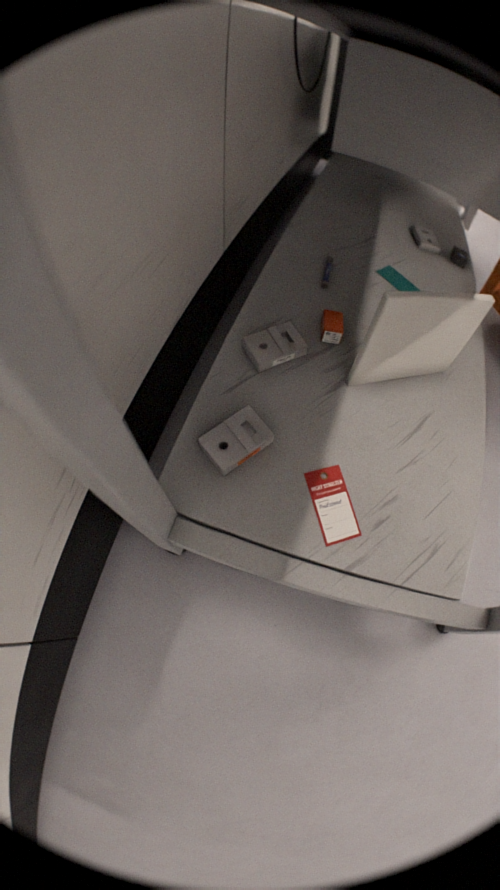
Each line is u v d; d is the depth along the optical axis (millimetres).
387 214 856
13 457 326
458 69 319
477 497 548
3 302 110
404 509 538
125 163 291
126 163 293
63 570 498
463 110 404
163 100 262
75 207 265
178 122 322
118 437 264
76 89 145
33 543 400
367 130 619
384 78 423
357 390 613
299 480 551
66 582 516
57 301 143
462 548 515
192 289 647
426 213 893
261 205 827
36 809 339
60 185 227
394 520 532
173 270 539
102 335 424
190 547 508
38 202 215
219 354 629
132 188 332
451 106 413
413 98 451
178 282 577
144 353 562
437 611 477
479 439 590
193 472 549
